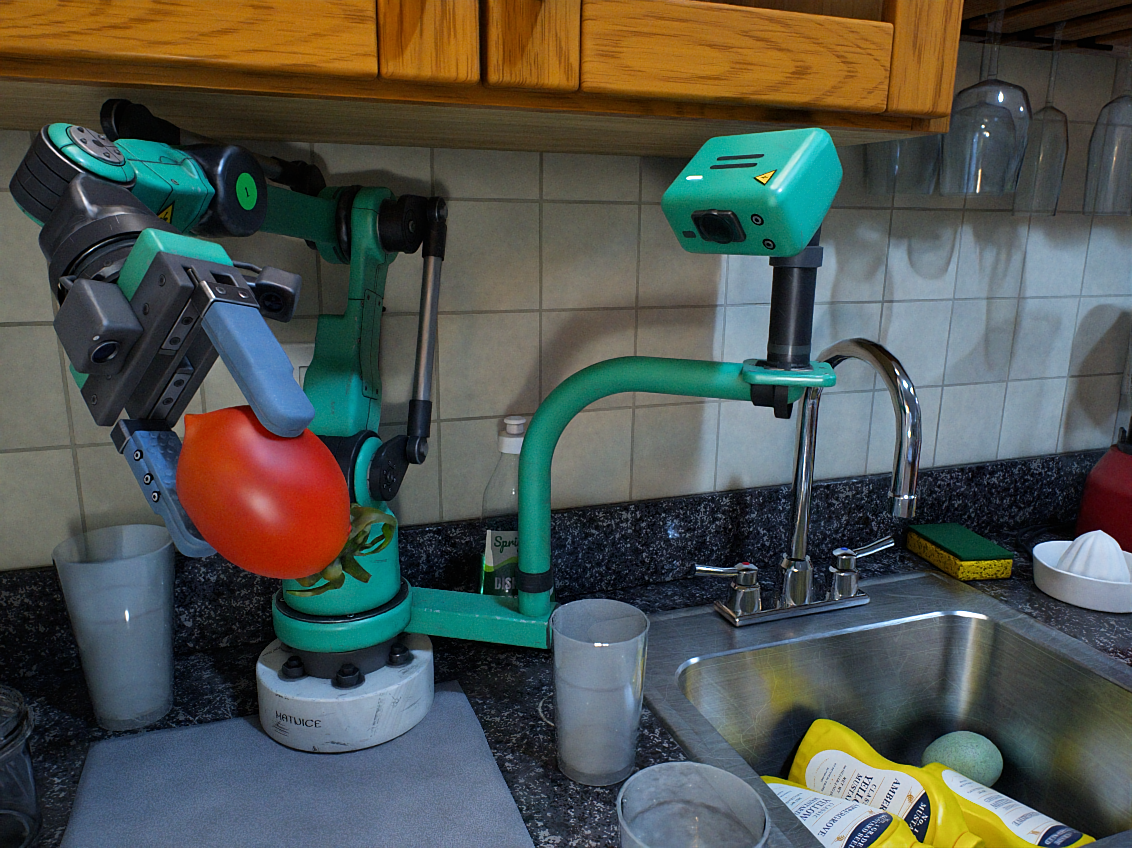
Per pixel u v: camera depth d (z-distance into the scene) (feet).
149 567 2.500
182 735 2.169
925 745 2.993
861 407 3.342
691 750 2.129
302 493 0.972
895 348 3.334
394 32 1.480
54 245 1.150
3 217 2.210
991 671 2.891
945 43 1.879
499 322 2.745
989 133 3.255
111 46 1.340
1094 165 3.477
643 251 2.864
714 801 1.958
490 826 1.854
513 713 2.302
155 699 2.352
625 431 2.998
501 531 2.558
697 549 3.174
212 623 2.603
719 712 2.655
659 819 1.896
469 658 2.592
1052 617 2.908
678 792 1.988
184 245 1.082
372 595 2.132
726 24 1.690
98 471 2.429
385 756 2.100
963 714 2.963
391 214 2.126
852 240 3.148
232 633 2.632
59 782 2.000
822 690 2.788
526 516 2.143
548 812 1.915
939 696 2.971
